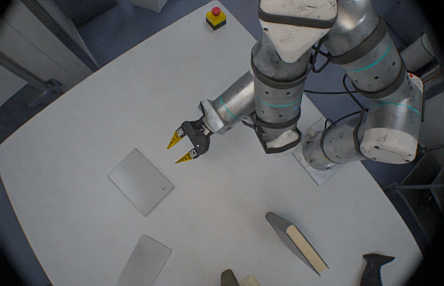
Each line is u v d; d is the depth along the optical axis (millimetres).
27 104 1421
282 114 450
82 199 785
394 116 415
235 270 729
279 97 404
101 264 732
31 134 845
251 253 742
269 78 371
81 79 1709
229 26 955
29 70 1301
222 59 916
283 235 617
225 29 951
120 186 782
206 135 636
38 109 1536
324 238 751
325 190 790
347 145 555
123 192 778
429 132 1440
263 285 716
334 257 734
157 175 791
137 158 806
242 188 794
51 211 773
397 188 1424
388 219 761
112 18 2004
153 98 877
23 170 809
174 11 2012
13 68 1141
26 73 1280
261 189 793
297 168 810
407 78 382
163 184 784
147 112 863
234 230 761
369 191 787
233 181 800
